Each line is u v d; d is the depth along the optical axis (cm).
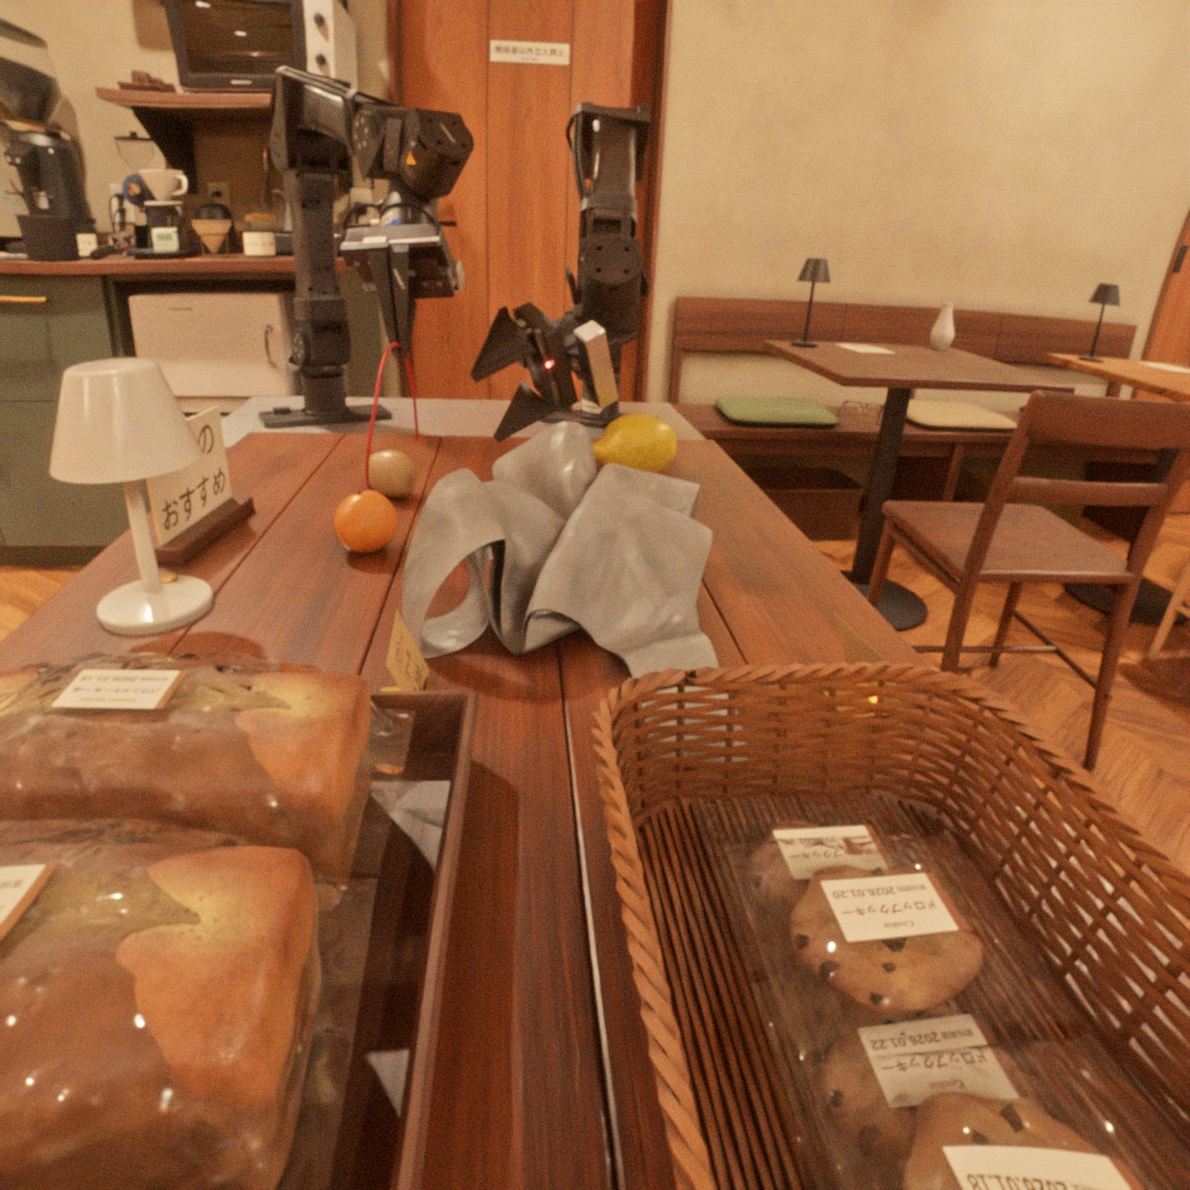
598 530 50.4
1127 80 250.5
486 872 32.0
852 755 36.7
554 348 78.4
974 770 34.5
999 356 282.1
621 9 238.2
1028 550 151.6
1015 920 30.1
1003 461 130.3
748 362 277.5
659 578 52.4
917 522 164.0
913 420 256.5
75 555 224.5
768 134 247.2
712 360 275.8
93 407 42.9
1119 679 190.3
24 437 203.0
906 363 191.3
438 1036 25.1
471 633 49.1
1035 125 252.9
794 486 289.4
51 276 187.4
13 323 190.9
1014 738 32.8
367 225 79.9
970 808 34.5
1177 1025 23.9
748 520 73.6
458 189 255.9
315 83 82.6
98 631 48.6
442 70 240.5
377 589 56.2
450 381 281.4
